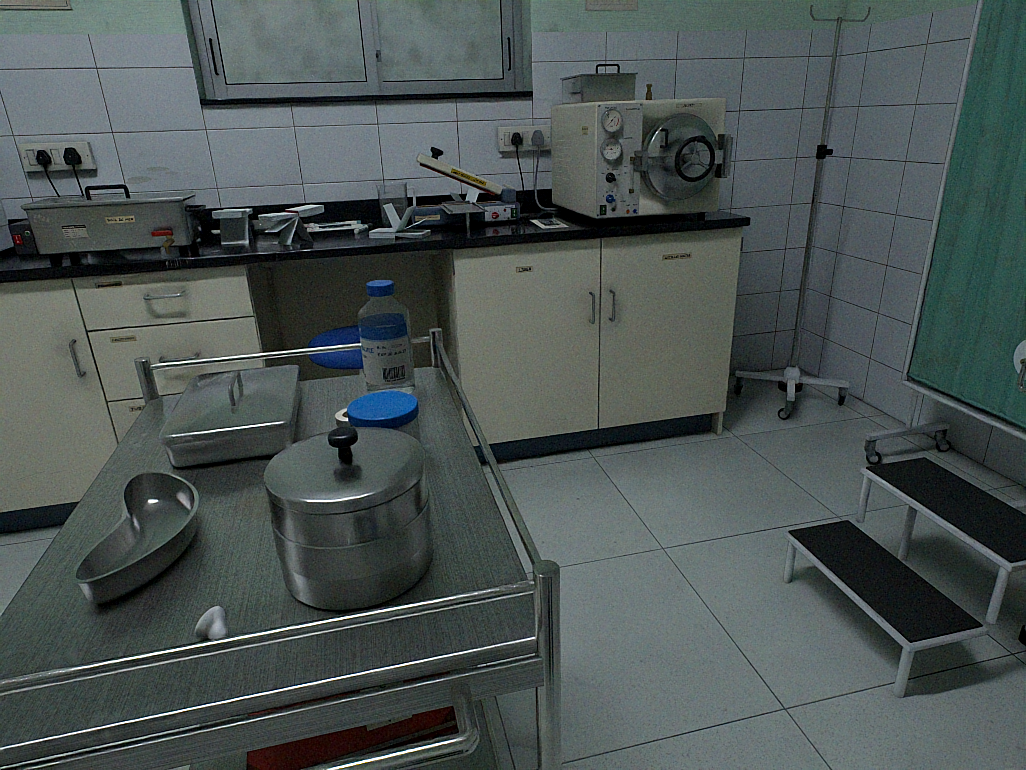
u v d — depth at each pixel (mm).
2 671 525
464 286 2184
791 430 2691
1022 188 1863
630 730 1410
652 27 2606
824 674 1533
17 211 2322
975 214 2004
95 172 2336
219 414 856
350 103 2448
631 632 1675
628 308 2353
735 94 2778
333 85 2527
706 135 2176
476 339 2259
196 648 466
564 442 2568
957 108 2012
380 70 2568
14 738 467
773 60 2765
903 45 2510
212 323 2038
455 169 2295
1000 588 1419
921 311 2258
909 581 1581
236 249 2042
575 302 2297
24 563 2028
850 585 1573
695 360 2495
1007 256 1927
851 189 2849
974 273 2023
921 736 1377
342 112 2452
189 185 2418
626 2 2547
